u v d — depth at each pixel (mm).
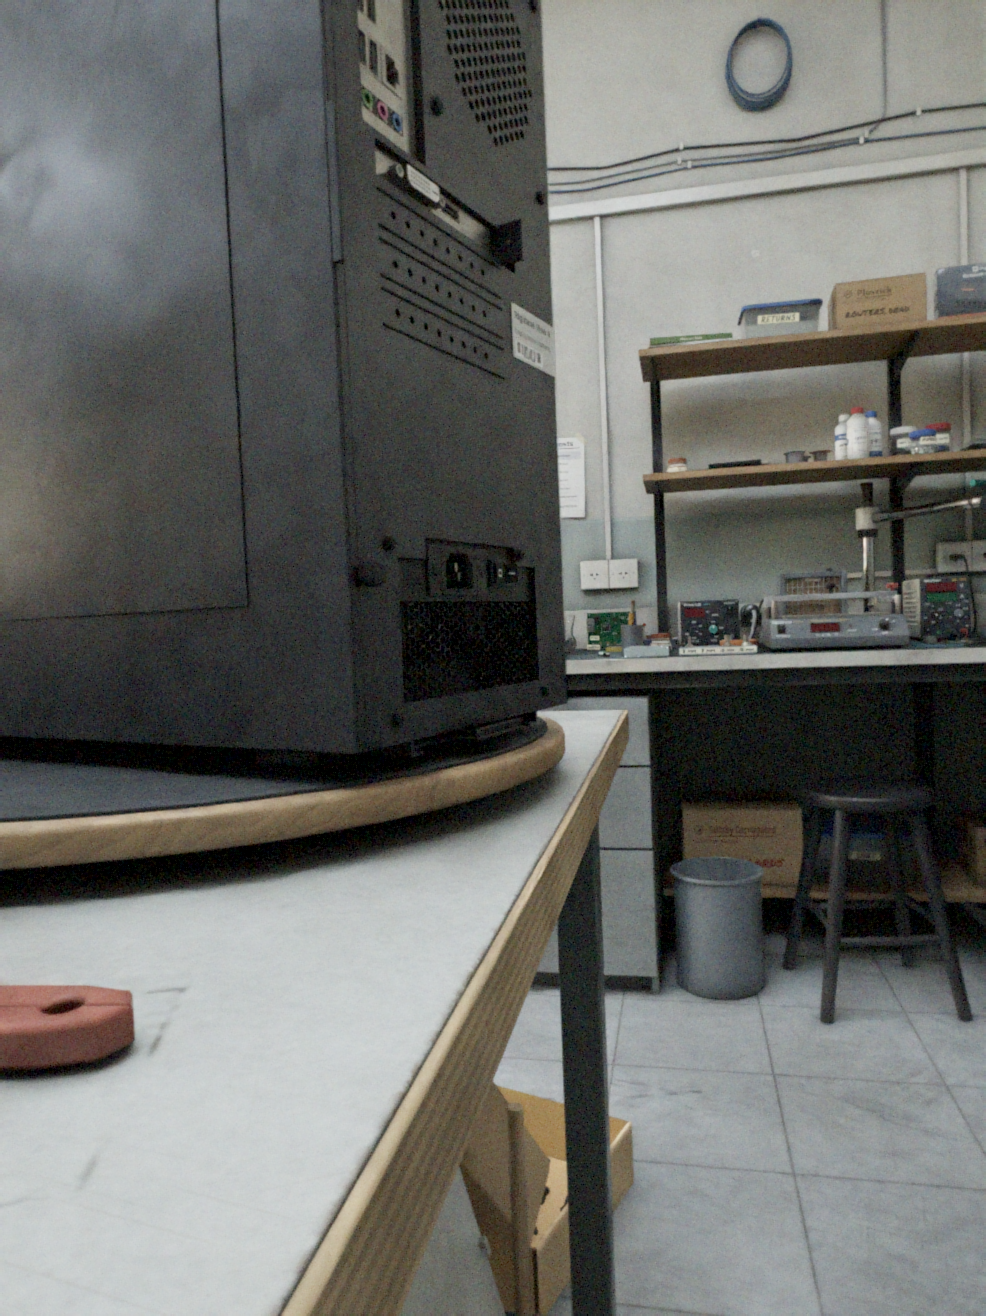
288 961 247
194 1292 125
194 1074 186
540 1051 1778
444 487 403
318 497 342
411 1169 167
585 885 824
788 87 2489
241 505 362
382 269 364
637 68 2569
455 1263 776
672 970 2155
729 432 2568
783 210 2508
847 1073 1646
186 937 270
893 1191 1310
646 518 2628
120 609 403
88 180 397
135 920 288
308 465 344
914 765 2513
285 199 342
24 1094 181
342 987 228
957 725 2484
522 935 286
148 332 383
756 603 2547
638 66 2568
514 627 465
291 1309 122
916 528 2480
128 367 391
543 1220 1276
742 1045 1769
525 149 477
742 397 2556
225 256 358
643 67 2565
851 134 2462
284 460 350
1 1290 126
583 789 481
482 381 434
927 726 2424
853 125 2452
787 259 2513
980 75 2390
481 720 428
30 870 356
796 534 2545
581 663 1970
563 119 2619
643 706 1973
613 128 2591
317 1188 147
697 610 2336
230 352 360
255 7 344
